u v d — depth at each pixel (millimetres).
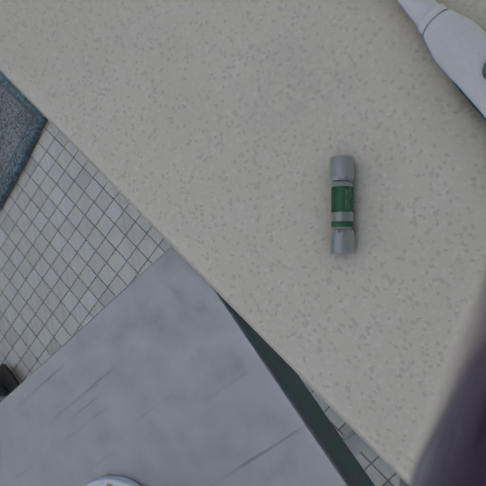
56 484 465
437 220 239
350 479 364
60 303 1412
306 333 264
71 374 459
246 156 280
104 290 1350
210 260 287
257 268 276
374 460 1055
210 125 289
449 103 237
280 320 270
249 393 387
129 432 432
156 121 304
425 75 242
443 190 238
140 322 429
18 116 1481
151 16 308
